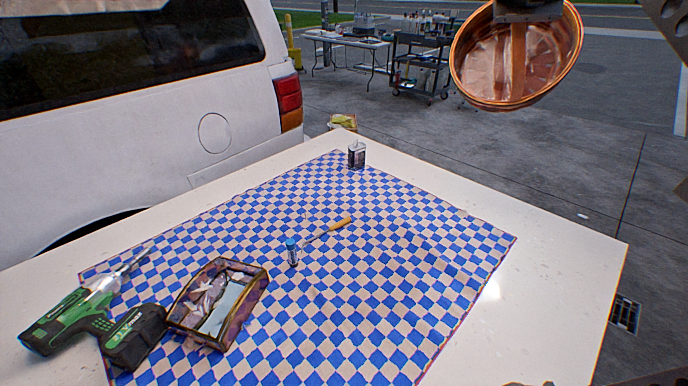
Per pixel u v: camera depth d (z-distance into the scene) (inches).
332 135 57.41
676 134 130.77
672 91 178.35
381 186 42.85
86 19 34.08
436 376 22.27
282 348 24.17
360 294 28.16
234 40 47.74
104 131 37.48
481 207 38.53
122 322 23.20
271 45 52.65
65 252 33.47
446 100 173.30
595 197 95.01
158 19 39.30
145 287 29.33
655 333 58.90
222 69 47.61
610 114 151.02
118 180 40.46
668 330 59.33
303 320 26.14
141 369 23.07
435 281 29.22
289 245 28.74
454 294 27.98
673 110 153.71
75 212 37.56
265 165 48.50
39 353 22.88
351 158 44.62
